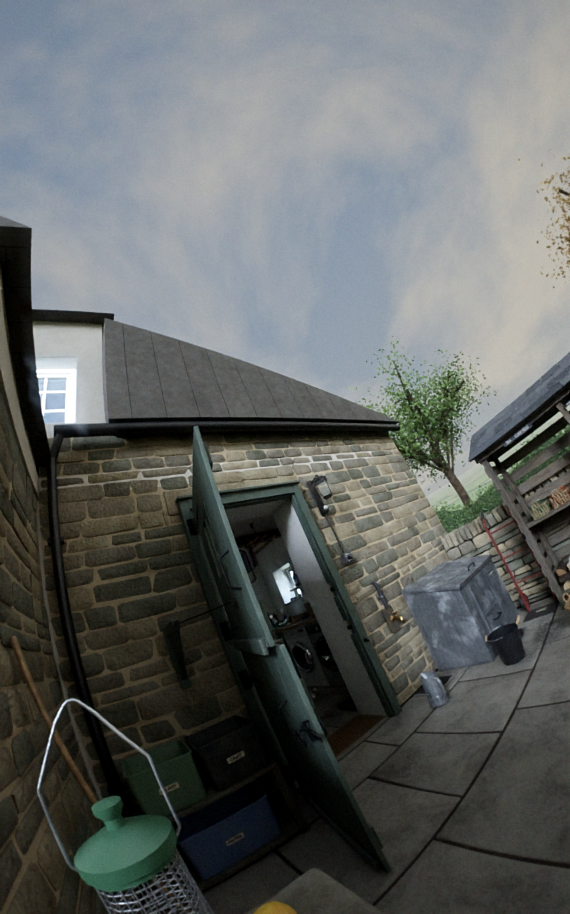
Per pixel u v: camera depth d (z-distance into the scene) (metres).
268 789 1.226
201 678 1.542
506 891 0.315
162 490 2.133
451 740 1.234
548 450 2.301
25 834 0.281
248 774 1.050
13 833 0.254
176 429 2.319
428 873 0.499
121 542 1.775
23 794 0.360
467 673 1.928
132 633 1.508
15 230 0.693
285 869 0.706
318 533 2.508
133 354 2.487
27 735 0.536
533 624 2.022
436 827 0.695
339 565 2.508
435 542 3.329
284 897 0.174
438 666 2.258
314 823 0.978
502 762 0.867
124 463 2.081
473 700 1.515
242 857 0.779
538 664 1.446
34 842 0.292
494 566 2.582
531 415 2.041
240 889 0.621
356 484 3.213
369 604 2.416
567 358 2.020
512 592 2.649
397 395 10.252
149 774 0.877
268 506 2.698
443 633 2.234
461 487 9.734
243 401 2.829
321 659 3.248
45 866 0.263
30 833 0.299
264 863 0.763
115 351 2.402
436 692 1.712
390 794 1.016
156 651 1.520
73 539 1.627
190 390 2.579
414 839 0.679
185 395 2.518
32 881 0.197
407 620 2.503
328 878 0.193
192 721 1.365
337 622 2.309
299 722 0.965
